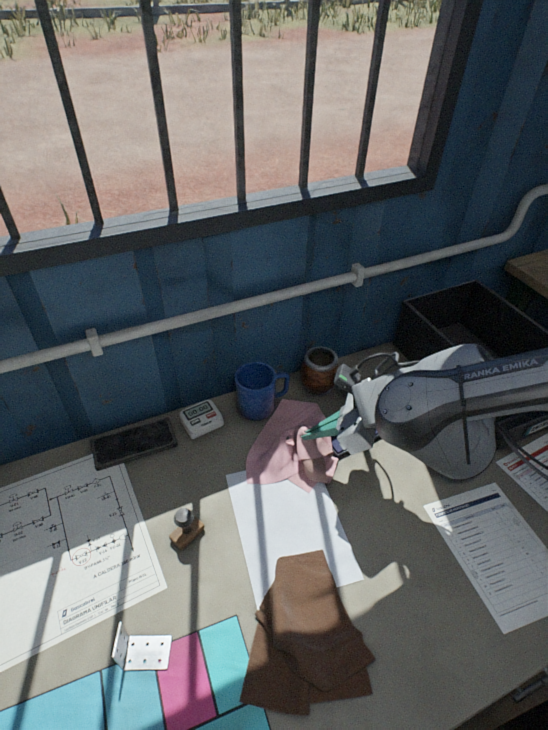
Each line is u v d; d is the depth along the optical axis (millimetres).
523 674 635
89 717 591
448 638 664
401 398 552
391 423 552
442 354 655
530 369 487
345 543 759
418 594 705
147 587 705
